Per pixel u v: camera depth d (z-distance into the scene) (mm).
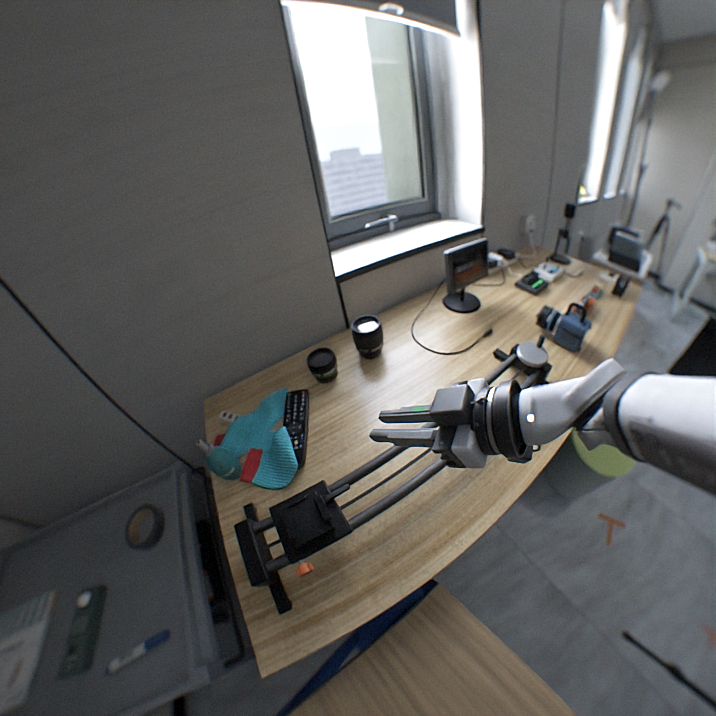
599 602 517
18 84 129
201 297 479
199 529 573
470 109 633
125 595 249
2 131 140
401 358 614
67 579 245
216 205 408
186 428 594
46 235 235
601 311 635
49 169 200
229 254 473
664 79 910
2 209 178
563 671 393
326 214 753
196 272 448
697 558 475
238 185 413
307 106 541
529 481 333
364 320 614
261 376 625
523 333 617
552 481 958
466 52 509
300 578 265
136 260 361
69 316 311
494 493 334
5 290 218
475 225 876
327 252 601
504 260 908
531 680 150
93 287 325
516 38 488
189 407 574
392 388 545
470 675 170
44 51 128
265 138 390
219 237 443
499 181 796
